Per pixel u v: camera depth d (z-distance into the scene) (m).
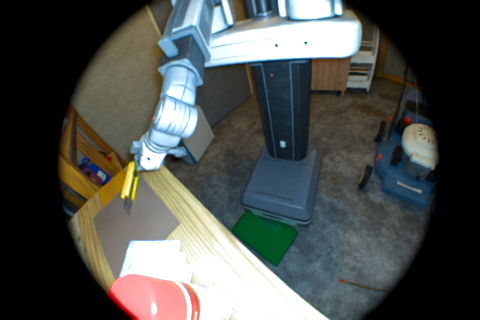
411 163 0.901
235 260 0.304
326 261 0.960
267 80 0.755
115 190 0.502
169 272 0.304
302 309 0.233
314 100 1.980
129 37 1.094
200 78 0.341
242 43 0.446
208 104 1.917
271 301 0.250
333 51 0.381
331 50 0.381
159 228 0.377
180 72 0.295
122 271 0.314
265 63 0.695
